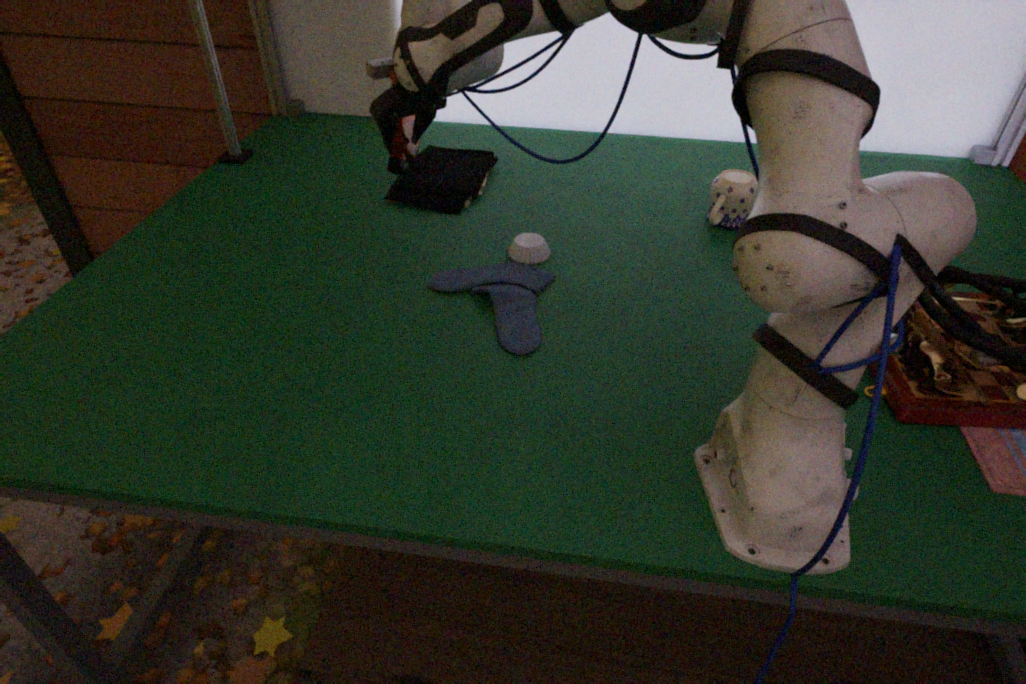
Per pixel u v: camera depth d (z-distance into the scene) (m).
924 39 1.489
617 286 1.161
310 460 0.838
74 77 1.951
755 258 0.583
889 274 0.581
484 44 0.844
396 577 1.704
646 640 1.584
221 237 1.272
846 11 0.601
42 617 1.101
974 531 0.770
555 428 0.889
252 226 1.308
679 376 0.976
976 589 0.712
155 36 1.837
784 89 0.603
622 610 1.643
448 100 1.733
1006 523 0.780
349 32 1.661
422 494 0.799
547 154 1.610
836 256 0.560
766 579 0.718
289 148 1.613
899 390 0.912
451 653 1.552
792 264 0.561
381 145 1.637
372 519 0.770
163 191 2.154
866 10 1.471
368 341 1.029
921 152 1.643
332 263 1.205
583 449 0.860
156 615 1.413
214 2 1.755
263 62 1.700
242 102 1.920
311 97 1.782
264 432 0.875
